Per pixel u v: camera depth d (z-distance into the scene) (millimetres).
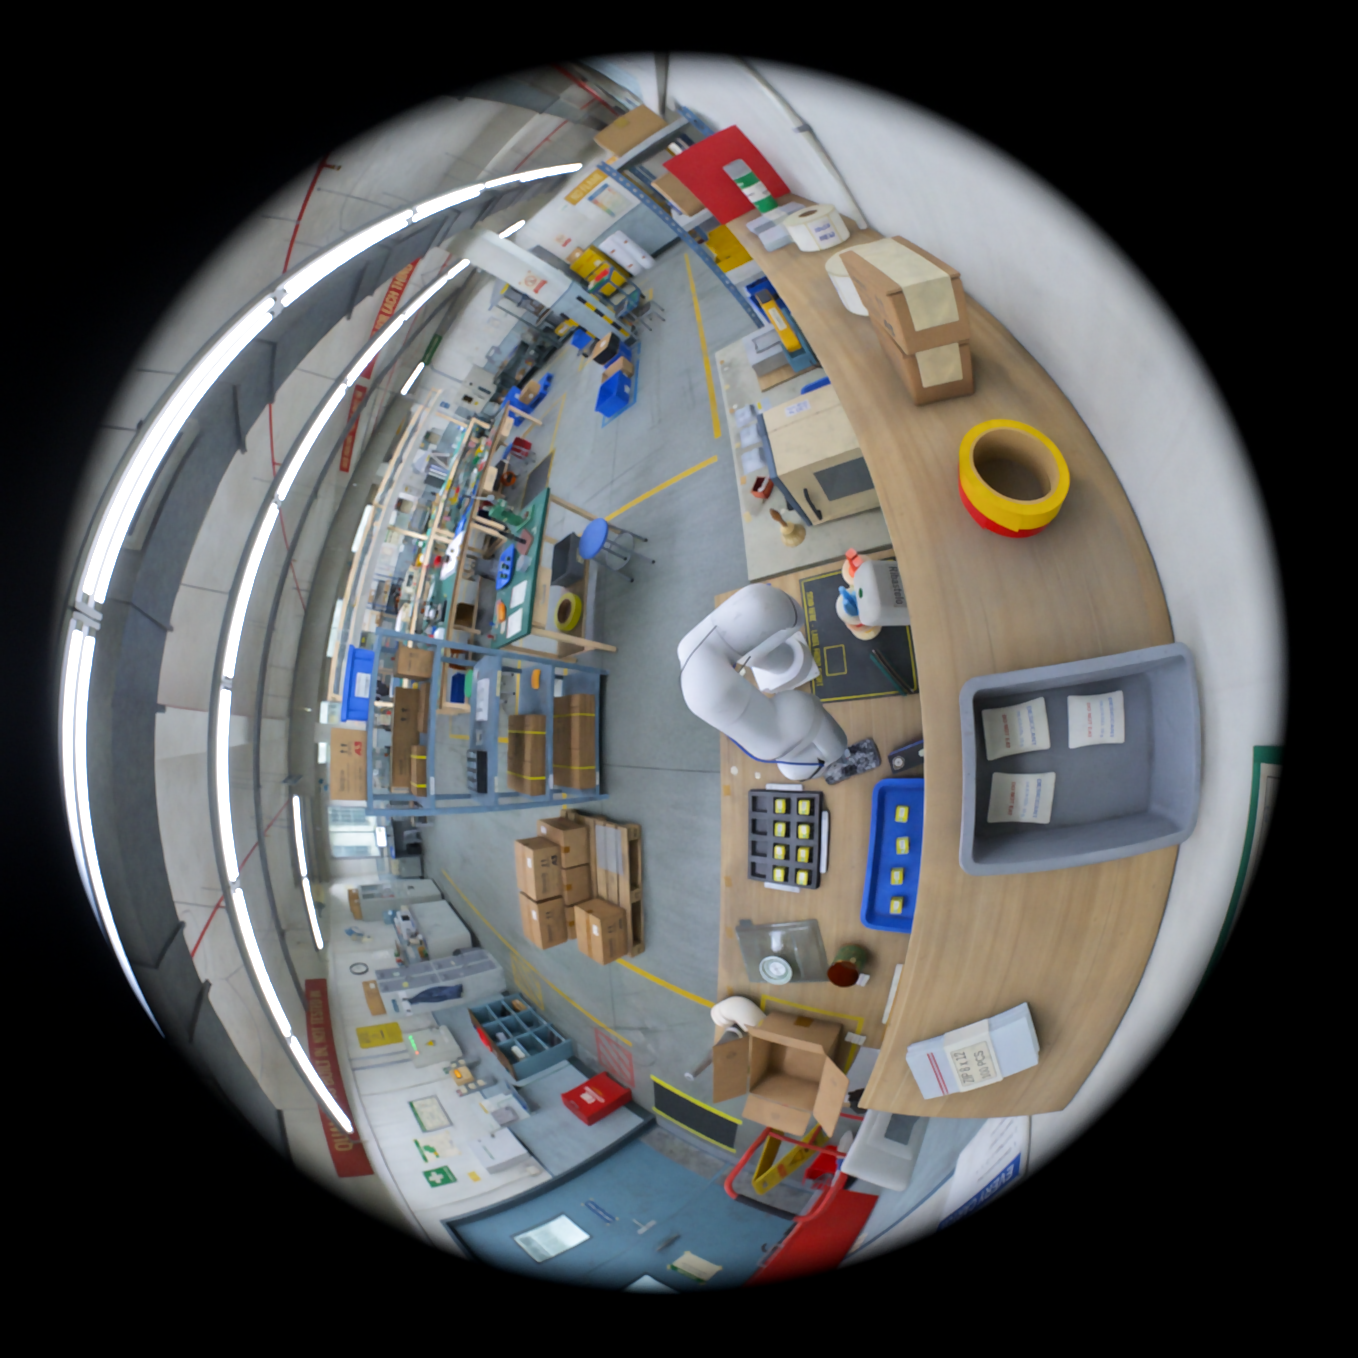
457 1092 1410
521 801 3304
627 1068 1906
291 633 4608
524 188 1314
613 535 2841
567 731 2425
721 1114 1268
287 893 3289
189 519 438
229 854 810
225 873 738
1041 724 168
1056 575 170
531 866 2034
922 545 255
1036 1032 84
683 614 2215
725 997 821
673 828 2035
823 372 932
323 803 5437
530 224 2783
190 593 975
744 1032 731
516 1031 2609
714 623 488
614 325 3104
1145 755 98
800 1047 517
